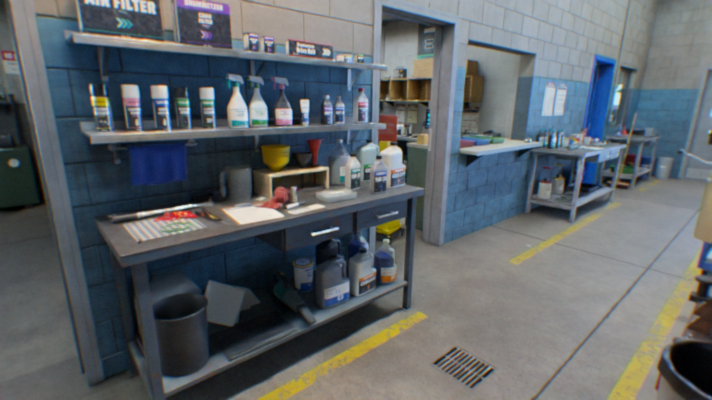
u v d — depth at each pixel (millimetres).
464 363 2128
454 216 3903
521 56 4522
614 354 2195
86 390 1869
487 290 2925
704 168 7297
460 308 2663
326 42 2439
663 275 3227
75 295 1777
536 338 2335
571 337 2350
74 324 1911
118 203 1830
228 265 2291
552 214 4969
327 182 2382
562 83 5050
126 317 1899
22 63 1530
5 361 2065
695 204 5580
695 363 1347
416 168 4172
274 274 2367
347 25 2524
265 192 2161
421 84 5866
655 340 2332
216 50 1744
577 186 4482
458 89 3508
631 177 6556
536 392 1897
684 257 3618
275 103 2097
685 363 1350
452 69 3364
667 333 2405
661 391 1261
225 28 1814
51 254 3478
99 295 1855
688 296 2877
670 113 7424
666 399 1226
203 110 1826
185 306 1798
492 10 3618
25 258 3384
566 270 3298
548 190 4853
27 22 1484
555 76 4861
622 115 7489
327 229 2000
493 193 4371
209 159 2084
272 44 2008
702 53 6946
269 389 1892
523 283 3047
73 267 1749
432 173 3697
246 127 1959
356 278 2334
